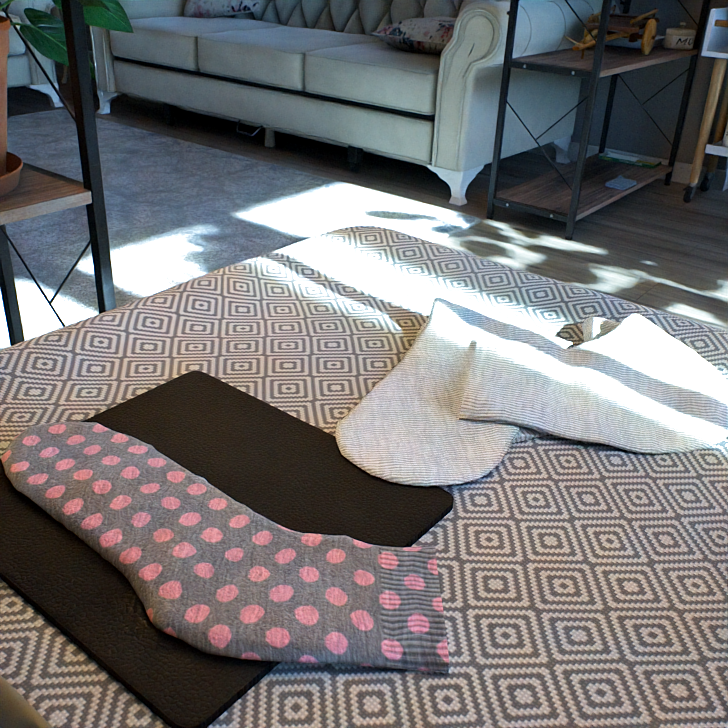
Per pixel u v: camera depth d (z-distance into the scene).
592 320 0.520
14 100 4.159
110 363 0.467
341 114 3.028
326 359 0.484
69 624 0.288
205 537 0.321
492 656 0.288
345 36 3.439
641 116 3.235
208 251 2.300
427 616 0.294
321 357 0.486
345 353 0.492
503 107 2.525
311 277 0.587
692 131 3.132
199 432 0.401
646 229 2.665
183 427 0.405
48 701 0.265
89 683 0.271
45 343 0.471
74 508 0.336
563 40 2.815
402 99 2.813
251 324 0.522
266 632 0.280
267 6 3.972
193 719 0.256
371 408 0.430
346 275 0.595
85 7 1.116
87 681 0.272
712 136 3.093
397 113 2.891
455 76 2.663
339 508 0.352
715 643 0.298
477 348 0.483
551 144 3.422
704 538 0.350
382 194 2.872
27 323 1.845
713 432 0.419
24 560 0.316
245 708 0.265
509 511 0.362
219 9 3.825
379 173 3.161
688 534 0.352
